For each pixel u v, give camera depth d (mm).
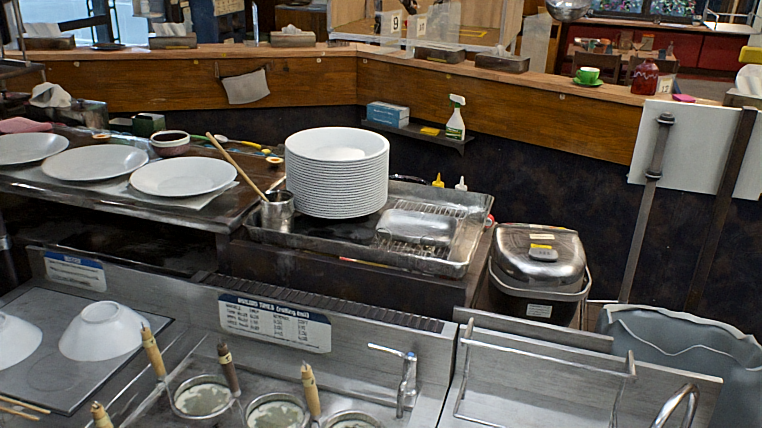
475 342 1186
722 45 6310
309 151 1685
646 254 2985
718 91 4566
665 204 2853
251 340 1542
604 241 3086
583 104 2885
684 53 6443
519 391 1408
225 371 1222
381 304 1485
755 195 1827
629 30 6513
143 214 1600
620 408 1354
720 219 1851
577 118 2924
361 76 3568
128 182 1734
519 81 3015
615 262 3090
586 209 3084
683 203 2805
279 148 2509
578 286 1723
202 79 3375
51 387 1353
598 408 1367
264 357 1484
